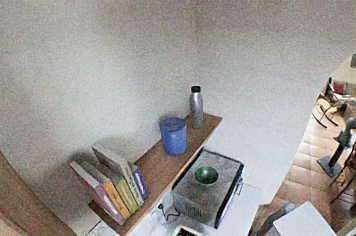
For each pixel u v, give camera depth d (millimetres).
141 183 554
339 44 525
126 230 494
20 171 344
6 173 239
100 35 462
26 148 354
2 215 121
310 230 902
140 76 668
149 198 603
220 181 1097
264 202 1345
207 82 1088
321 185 2050
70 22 366
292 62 723
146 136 806
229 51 894
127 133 692
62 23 348
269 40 735
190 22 850
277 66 782
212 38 906
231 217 1114
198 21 891
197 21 894
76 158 508
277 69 790
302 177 2263
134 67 627
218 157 1292
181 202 1086
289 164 1024
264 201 1339
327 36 546
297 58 697
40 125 381
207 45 948
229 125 1165
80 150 516
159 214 1127
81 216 563
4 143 296
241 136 1152
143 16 577
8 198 173
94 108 527
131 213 540
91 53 459
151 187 647
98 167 510
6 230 116
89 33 428
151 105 778
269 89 874
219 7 780
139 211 557
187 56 921
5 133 295
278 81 820
